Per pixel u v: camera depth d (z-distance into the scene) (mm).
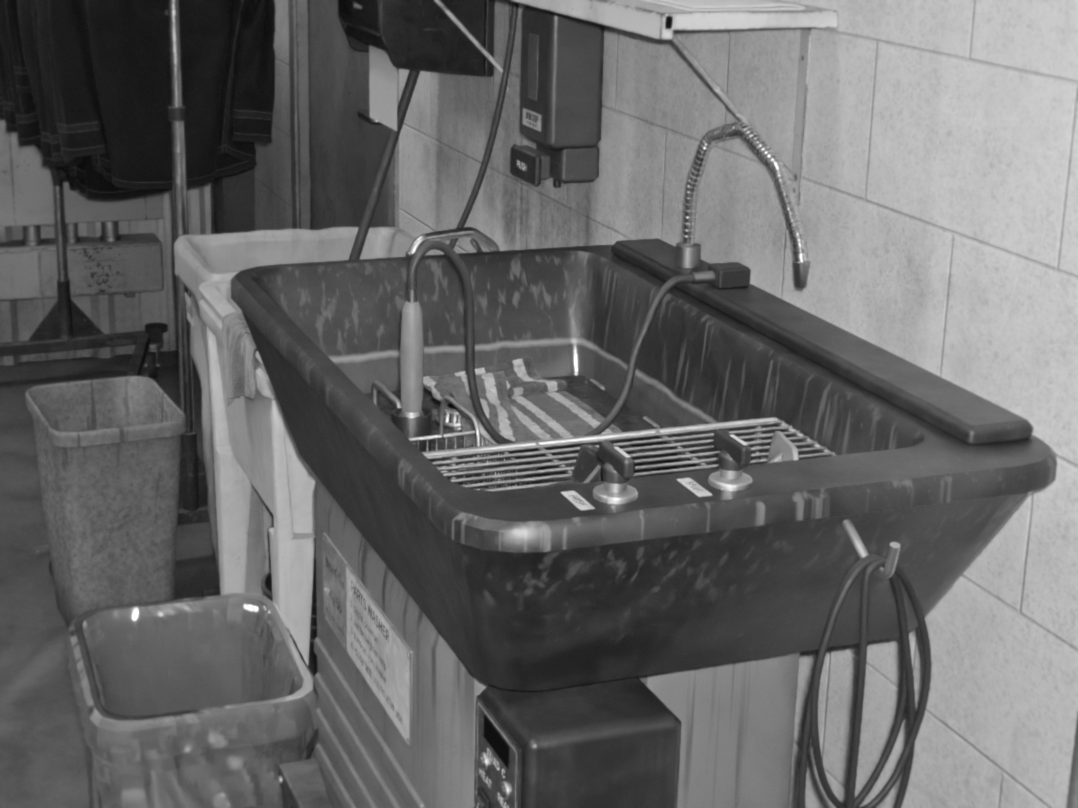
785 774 2218
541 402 2553
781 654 1953
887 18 2271
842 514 1755
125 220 5733
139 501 3765
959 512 1840
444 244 2218
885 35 2279
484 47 3597
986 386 2141
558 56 3058
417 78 3901
